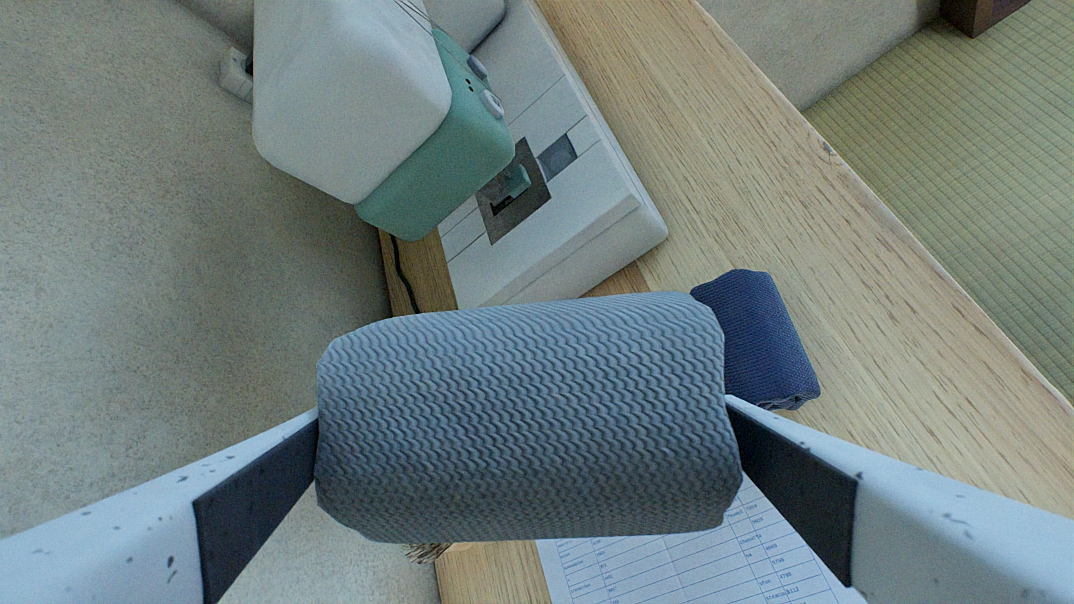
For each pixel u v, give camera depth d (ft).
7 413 0.951
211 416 1.245
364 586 1.319
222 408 1.277
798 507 0.278
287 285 1.666
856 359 1.018
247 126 1.938
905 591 0.205
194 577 0.223
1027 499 0.821
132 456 1.070
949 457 0.892
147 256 1.337
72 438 1.007
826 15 2.991
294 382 1.486
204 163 1.667
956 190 2.925
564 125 1.311
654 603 1.111
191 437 1.182
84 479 0.988
